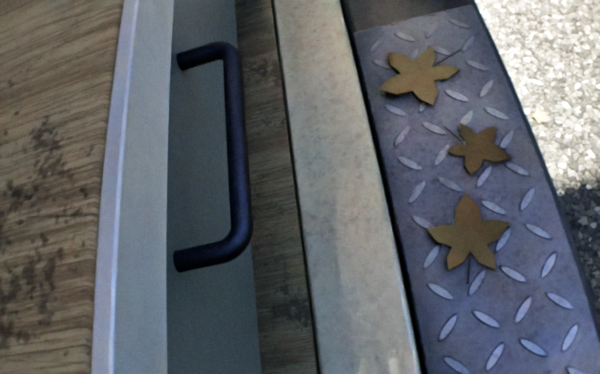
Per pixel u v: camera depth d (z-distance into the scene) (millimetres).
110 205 132
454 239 440
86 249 129
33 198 142
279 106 501
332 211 438
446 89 514
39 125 156
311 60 521
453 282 426
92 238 130
